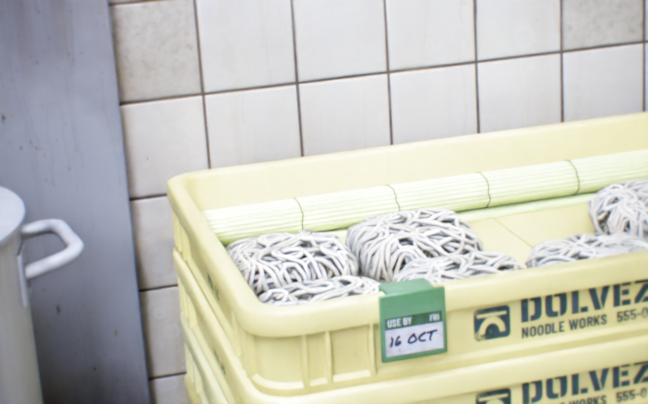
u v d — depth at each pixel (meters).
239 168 1.397
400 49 1.469
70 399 1.438
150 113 1.415
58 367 1.425
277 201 1.371
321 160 1.416
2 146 1.351
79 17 1.338
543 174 1.422
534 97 1.526
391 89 1.479
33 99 1.347
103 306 1.421
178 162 1.436
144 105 1.411
